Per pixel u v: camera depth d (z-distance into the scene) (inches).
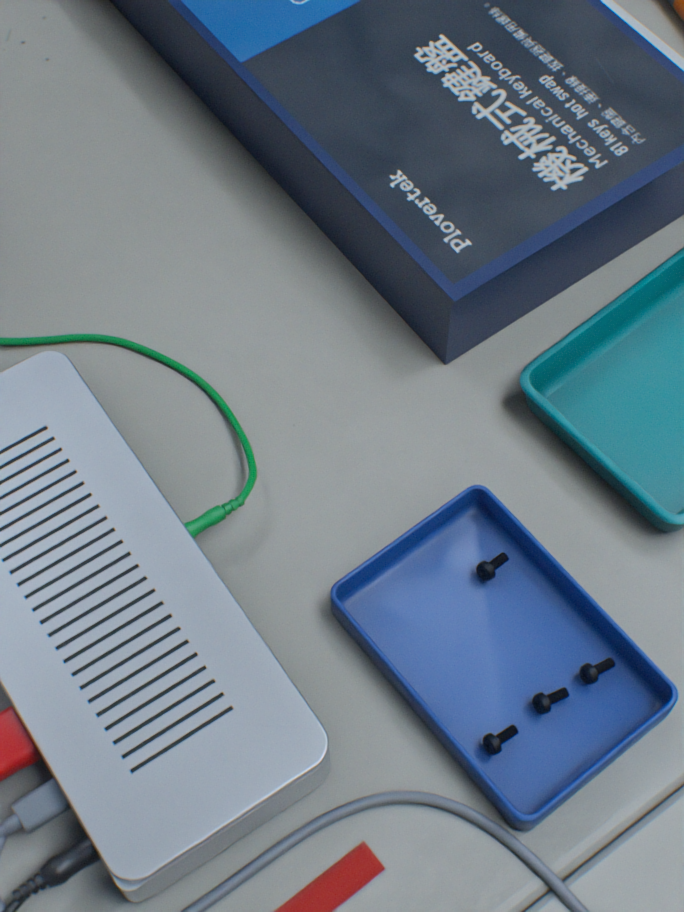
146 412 21.76
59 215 23.78
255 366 22.17
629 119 22.29
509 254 20.95
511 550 20.38
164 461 21.31
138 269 23.18
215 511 20.06
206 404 21.82
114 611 18.86
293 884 18.08
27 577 19.13
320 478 21.12
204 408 21.78
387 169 21.82
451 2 23.69
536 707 18.97
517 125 22.25
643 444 21.26
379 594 20.06
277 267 23.16
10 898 18.04
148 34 25.58
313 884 18.03
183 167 24.29
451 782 18.73
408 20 23.48
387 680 19.48
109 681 18.36
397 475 21.13
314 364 22.17
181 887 18.08
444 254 20.96
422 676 19.42
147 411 21.77
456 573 20.21
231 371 22.12
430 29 23.37
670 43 25.66
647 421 21.46
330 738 19.07
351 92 22.66
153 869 17.12
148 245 23.43
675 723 19.10
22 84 25.35
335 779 18.78
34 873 18.19
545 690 19.29
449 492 20.97
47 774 18.86
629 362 22.01
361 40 23.26
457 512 20.58
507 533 20.43
